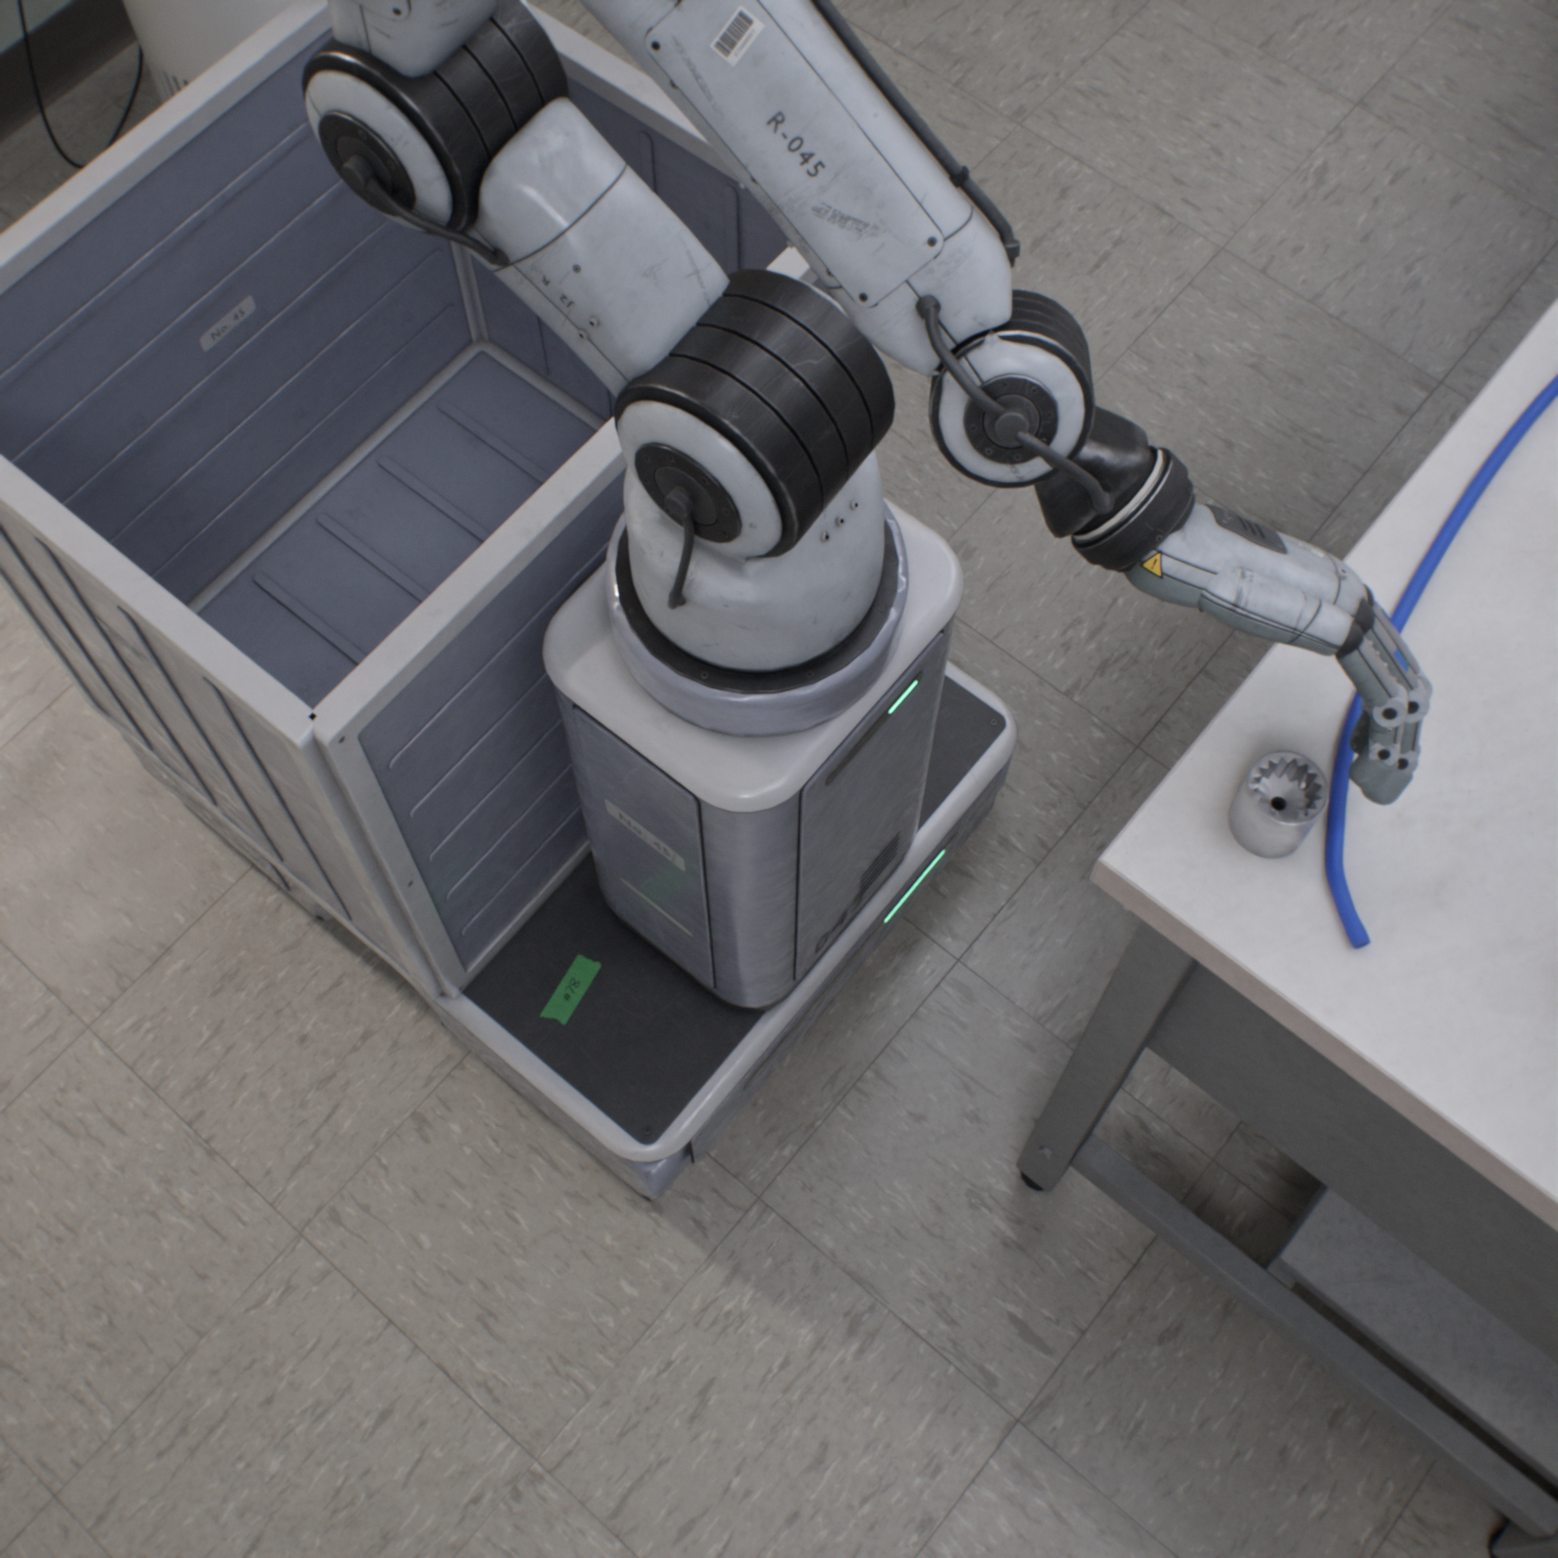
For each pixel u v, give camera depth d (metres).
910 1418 1.599
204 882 1.823
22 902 1.816
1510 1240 1.156
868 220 0.800
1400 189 2.191
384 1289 1.651
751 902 1.320
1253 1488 1.570
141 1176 1.698
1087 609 1.945
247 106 1.398
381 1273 1.658
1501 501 1.097
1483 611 1.065
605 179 0.956
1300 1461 1.579
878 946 1.787
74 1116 1.723
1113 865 0.999
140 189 1.359
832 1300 1.643
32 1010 1.768
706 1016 1.568
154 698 1.408
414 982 1.567
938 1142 1.703
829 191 0.795
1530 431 1.119
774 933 1.391
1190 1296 1.640
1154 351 2.090
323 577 1.737
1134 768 1.865
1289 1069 1.201
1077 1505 1.566
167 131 1.344
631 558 1.134
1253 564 0.873
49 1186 1.694
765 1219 1.675
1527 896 0.988
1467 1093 0.942
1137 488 0.862
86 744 1.891
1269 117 2.242
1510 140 2.224
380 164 0.942
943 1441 1.590
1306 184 2.195
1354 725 1.023
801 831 1.249
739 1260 1.659
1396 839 1.004
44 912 1.812
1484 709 1.037
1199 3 2.327
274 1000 1.770
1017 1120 1.711
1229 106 2.251
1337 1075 1.158
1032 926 1.793
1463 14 2.316
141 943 1.796
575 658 1.205
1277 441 2.035
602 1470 1.583
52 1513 1.572
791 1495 1.573
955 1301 1.641
